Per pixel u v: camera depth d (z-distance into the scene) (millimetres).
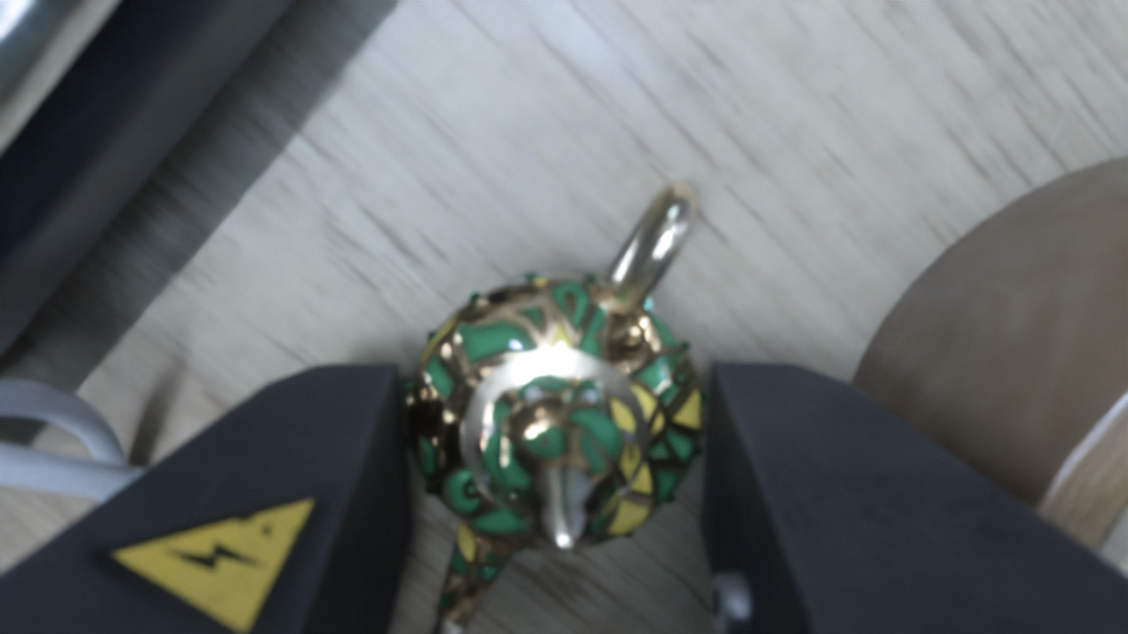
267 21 101
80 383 133
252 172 124
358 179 124
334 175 124
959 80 121
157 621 69
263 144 123
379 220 126
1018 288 107
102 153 90
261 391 103
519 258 128
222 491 85
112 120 87
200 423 135
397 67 120
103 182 96
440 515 139
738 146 123
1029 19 118
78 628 68
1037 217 117
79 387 133
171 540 77
